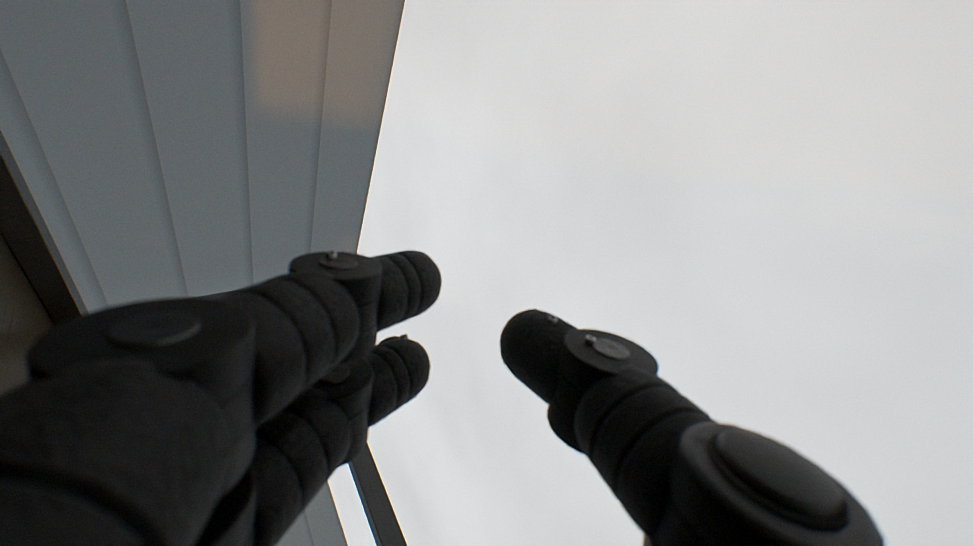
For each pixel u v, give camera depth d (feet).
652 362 0.312
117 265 2.739
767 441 0.206
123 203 2.479
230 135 2.536
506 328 0.387
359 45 2.573
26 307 2.146
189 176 2.579
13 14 1.708
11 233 2.032
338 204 3.409
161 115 2.259
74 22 1.822
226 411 0.168
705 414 0.259
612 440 0.253
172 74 2.153
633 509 0.232
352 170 3.237
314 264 0.287
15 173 1.913
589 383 0.296
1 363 1.788
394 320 0.326
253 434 0.198
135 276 2.869
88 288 2.743
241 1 2.092
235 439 0.177
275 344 0.199
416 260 0.353
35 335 2.195
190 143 2.443
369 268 0.297
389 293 0.310
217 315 0.187
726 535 0.176
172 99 2.233
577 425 0.289
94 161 2.242
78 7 1.796
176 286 3.114
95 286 2.760
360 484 2.533
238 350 0.168
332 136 2.926
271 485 0.225
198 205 2.748
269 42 2.291
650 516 0.222
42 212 2.280
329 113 2.789
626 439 0.245
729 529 0.175
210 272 3.194
